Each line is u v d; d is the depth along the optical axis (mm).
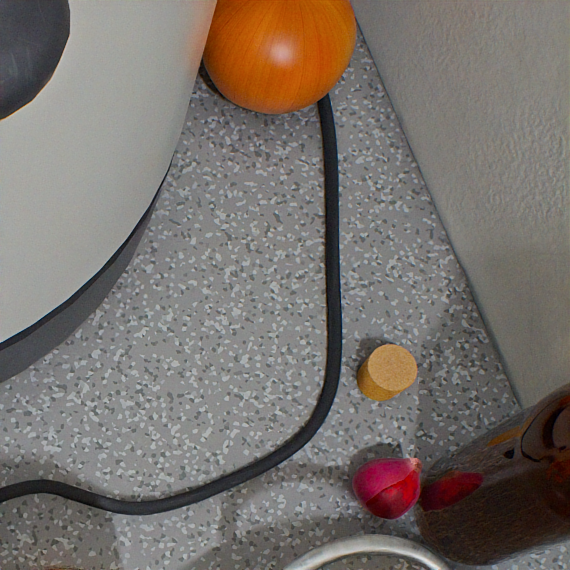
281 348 492
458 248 512
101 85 273
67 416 478
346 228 511
